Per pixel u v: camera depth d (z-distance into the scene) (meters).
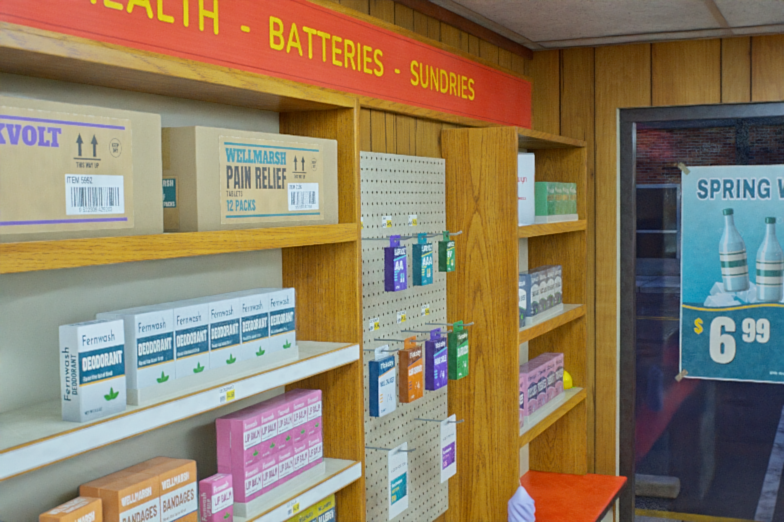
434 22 2.624
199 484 1.468
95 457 1.427
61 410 1.273
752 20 2.879
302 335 1.892
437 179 2.602
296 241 1.628
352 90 2.120
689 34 3.128
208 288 1.681
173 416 1.330
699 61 3.189
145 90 1.484
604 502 3.065
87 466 1.411
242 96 1.591
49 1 1.302
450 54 2.648
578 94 3.355
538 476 3.369
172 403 1.328
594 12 2.750
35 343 1.317
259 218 1.552
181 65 1.337
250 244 1.501
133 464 1.505
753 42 3.118
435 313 2.602
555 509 3.005
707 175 3.267
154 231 1.319
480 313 2.656
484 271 2.644
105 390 1.234
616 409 3.368
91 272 1.415
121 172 1.254
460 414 2.697
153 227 1.317
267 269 1.854
